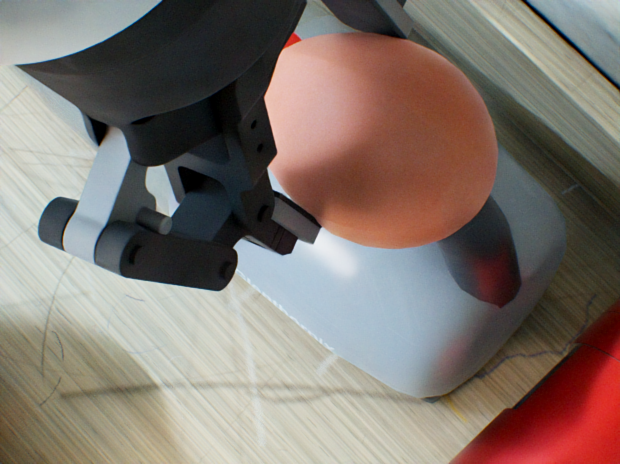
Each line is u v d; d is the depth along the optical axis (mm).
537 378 707
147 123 393
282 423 706
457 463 633
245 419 707
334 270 628
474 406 704
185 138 409
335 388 709
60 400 714
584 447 607
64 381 716
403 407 706
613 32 642
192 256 430
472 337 624
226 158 436
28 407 713
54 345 721
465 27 707
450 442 700
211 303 723
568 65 673
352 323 634
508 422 631
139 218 415
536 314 715
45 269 731
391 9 483
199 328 720
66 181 743
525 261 624
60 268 731
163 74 360
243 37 365
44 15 311
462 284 610
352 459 700
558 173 733
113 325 722
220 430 706
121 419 710
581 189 730
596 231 725
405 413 705
